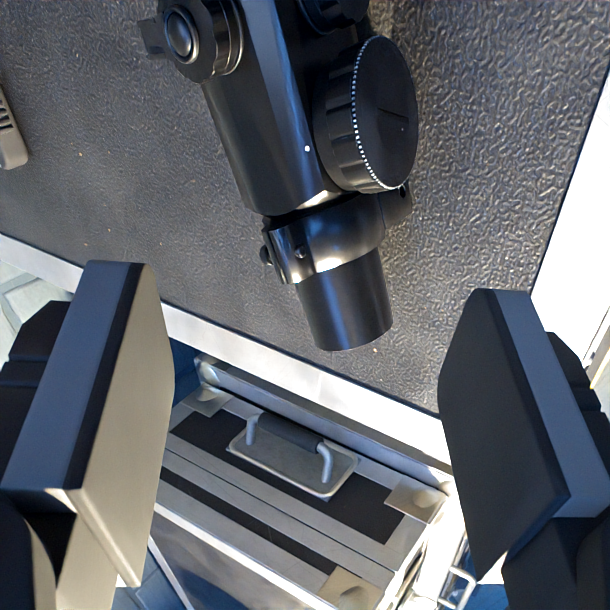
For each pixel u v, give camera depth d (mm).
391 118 122
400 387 224
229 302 249
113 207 248
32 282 506
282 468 527
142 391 60
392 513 493
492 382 62
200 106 182
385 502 498
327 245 141
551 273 153
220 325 266
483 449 65
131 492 56
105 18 178
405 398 227
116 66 190
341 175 127
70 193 259
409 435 242
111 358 50
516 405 56
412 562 511
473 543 67
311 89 118
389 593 461
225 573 547
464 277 171
